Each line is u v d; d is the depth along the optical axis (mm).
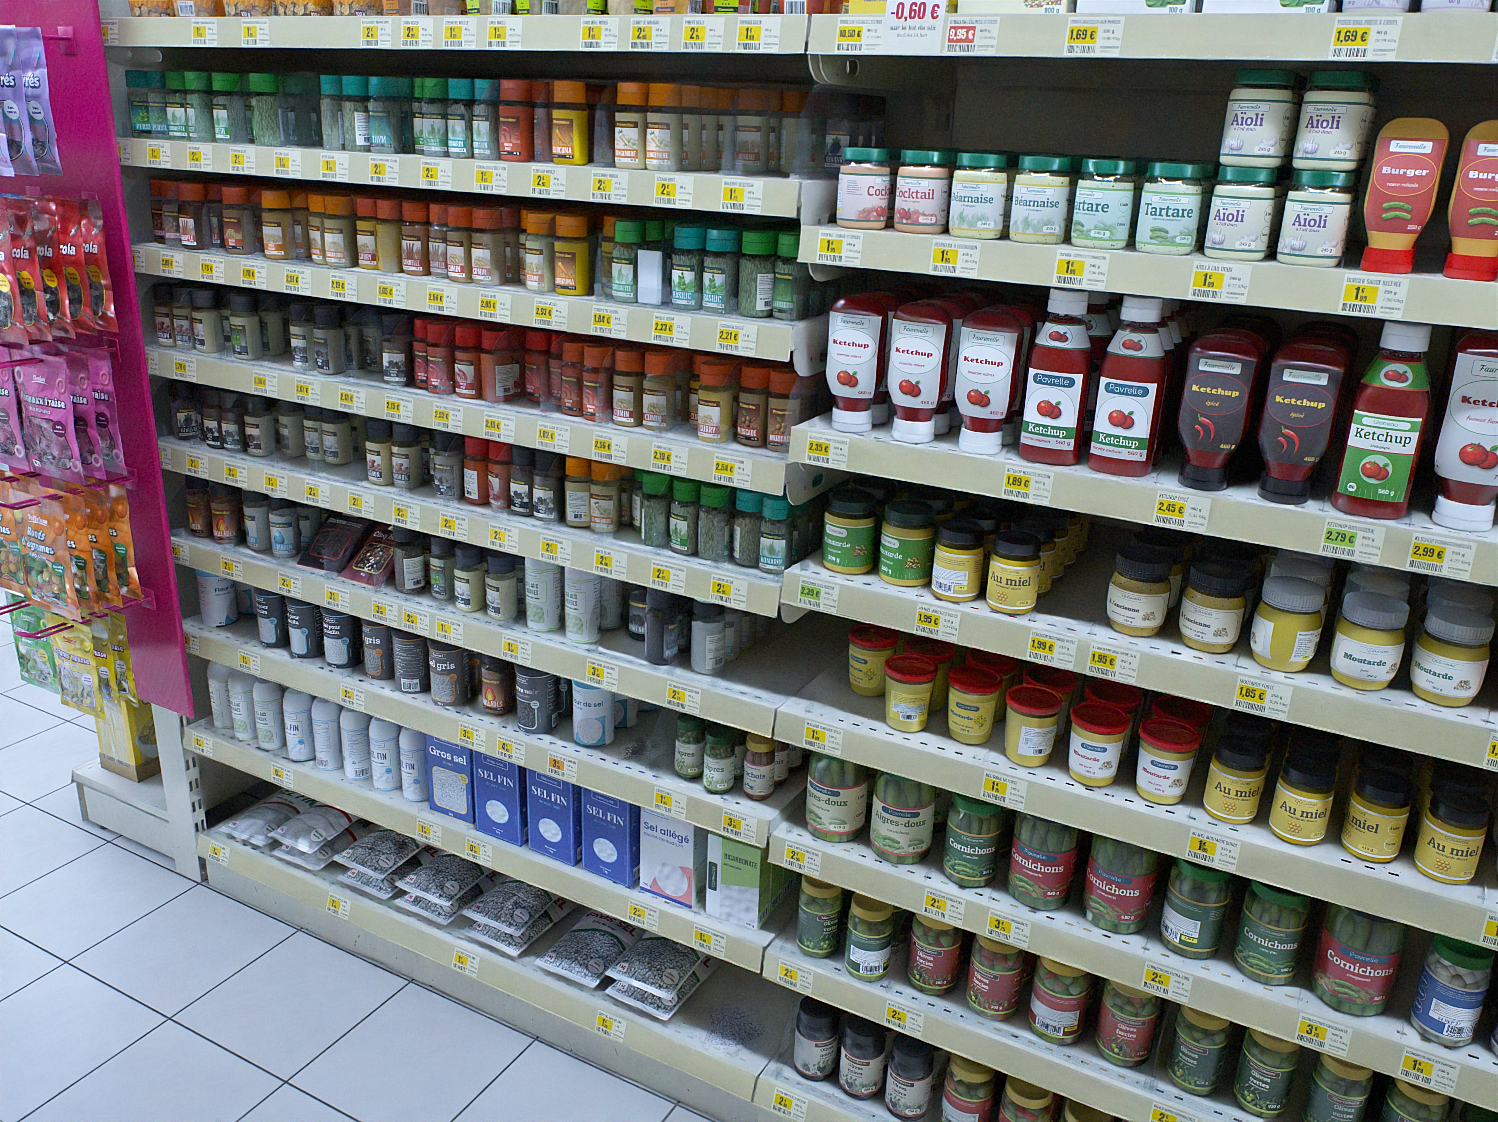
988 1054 1701
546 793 2017
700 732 1861
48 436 2023
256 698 2325
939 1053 1895
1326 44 1161
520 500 1885
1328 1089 1511
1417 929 1623
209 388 2168
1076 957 1586
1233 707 1387
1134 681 1436
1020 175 1369
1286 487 1317
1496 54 1098
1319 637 1492
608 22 1524
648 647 1828
